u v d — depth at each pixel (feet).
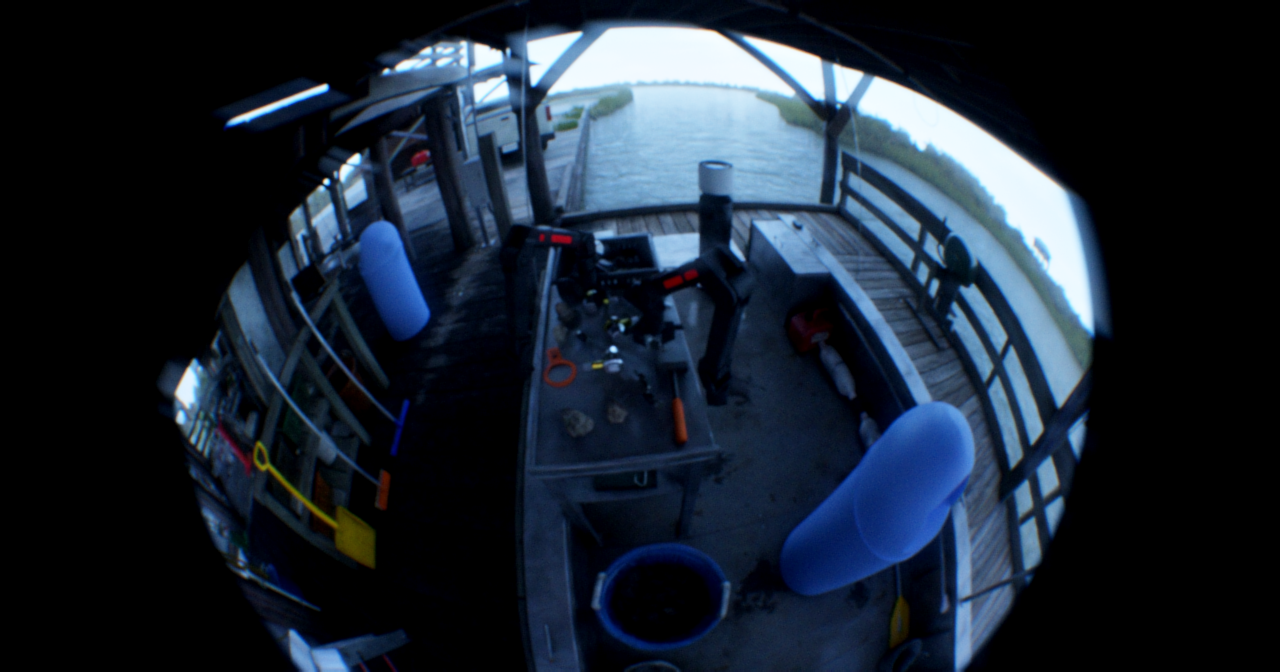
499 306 8.952
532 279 9.697
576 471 2.684
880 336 5.084
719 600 2.970
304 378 5.174
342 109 2.398
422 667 2.148
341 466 4.709
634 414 3.115
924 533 1.637
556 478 2.754
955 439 1.509
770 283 7.964
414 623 3.039
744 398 6.329
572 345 3.788
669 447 2.852
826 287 6.946
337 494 4.191
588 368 3.408
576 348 3.751
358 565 3.595
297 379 3.938
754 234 8.364
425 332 8.538
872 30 1.910
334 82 1.514
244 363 4.151
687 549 3.439
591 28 6.812
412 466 5.608
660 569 3.771
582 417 3.027
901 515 1.659
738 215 11.810
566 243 3.234
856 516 2.254
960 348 6.068
